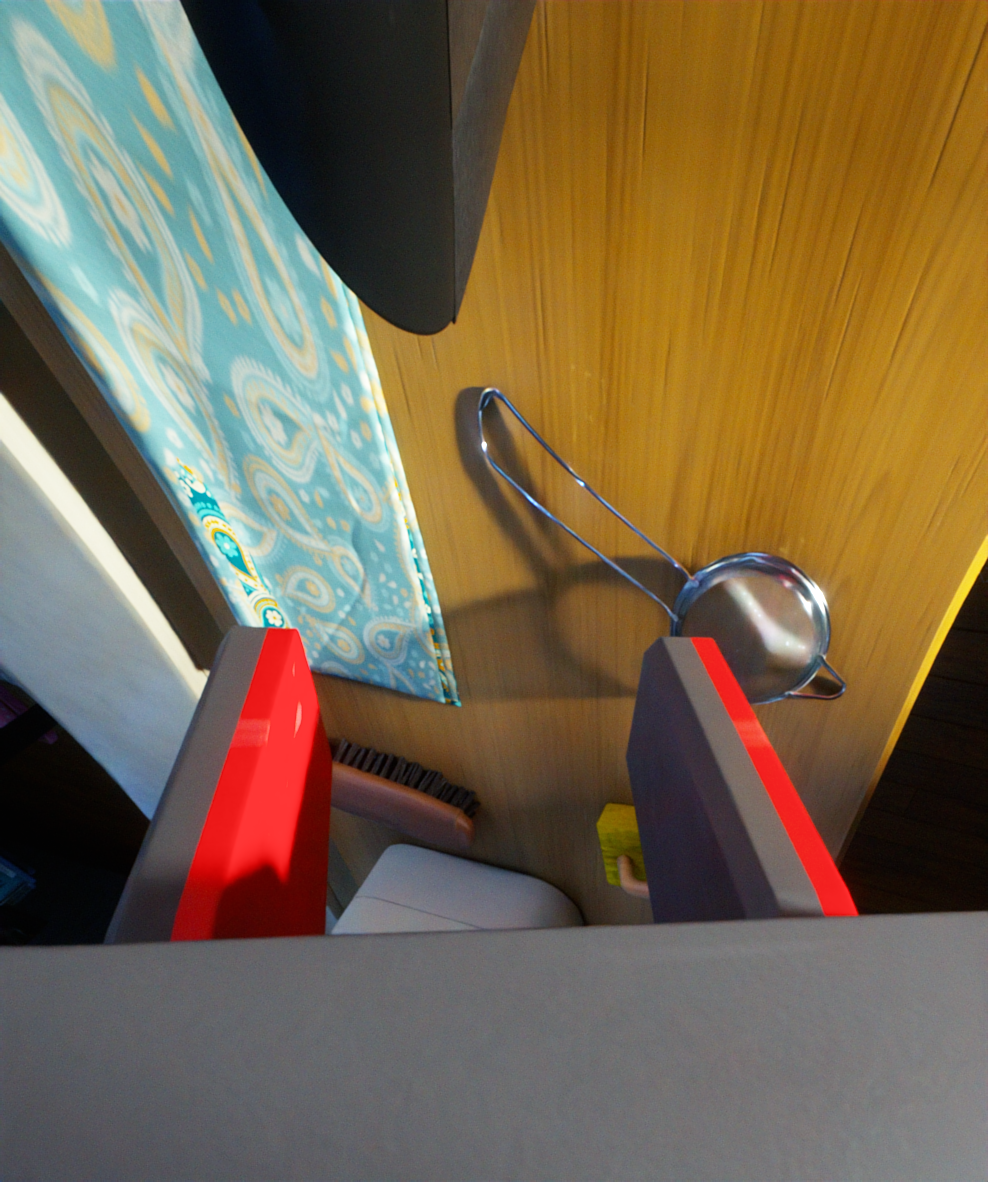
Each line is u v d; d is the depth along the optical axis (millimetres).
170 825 57
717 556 330
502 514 352
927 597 313
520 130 275
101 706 618
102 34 319
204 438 389
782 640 324
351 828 676
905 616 323
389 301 198
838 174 255
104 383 389
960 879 1554
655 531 331
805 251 262
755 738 73
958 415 273
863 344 268
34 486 452
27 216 361
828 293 265
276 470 381
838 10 247
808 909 57
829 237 260
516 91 273
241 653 75
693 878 73
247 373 356
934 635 325
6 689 2098
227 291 340
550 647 411
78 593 507
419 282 199
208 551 431
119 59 320
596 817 529
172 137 322
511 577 380
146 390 384
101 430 423
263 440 373
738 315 273
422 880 633
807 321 269
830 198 257
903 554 303
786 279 266
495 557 373
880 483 288
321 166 188
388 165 188
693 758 72
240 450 383
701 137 260
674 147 263
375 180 188
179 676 536
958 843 1470
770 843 62
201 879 53
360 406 339
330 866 793
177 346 366
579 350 294
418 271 197
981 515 288
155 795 727
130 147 331
